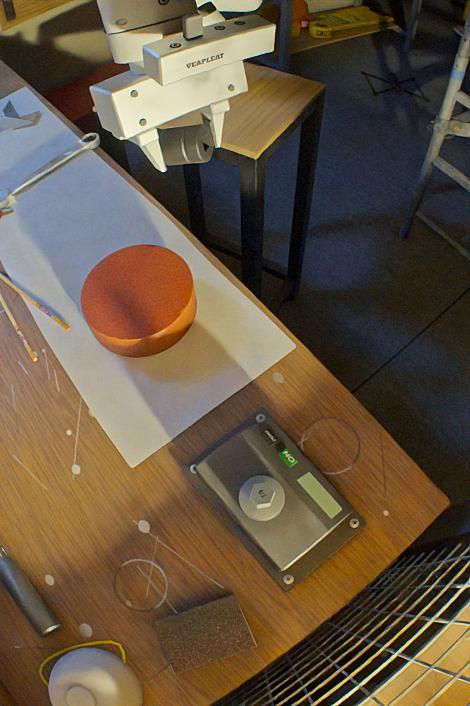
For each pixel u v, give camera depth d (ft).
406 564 2.691
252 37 0.862
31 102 3.183
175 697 1.538
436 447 5.059
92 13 5.911
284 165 6.950
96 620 1.672
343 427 2.027
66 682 1.393
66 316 2.269
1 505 1.867
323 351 5.573
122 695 1.415
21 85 3.352
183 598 1.724
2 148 2.917
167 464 1.962
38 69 6.178
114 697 1.389
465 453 5.018
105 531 1.836
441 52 9.173
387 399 5.313
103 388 2.104
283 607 1.708
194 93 1.113
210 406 2.068
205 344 2.195
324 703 2.346
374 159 7.061
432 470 4.948
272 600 1.721
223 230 6.364
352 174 6.882
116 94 0.997
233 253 5.661
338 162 7.001
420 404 5.281
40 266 2.409
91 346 2.195
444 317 5.778
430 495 1.890
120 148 3.523
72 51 6.319
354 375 5.442
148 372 2.137
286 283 5.435
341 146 7.187
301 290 5.936
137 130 1.096
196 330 2.226
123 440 2.002
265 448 1.763
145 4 0.852
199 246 2.445
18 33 5.355
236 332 2.220
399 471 1.939
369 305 5.845
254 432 1.798
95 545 1.810
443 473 4.929
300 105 3.044
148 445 1.993
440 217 6.531
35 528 1.830
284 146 7.162
